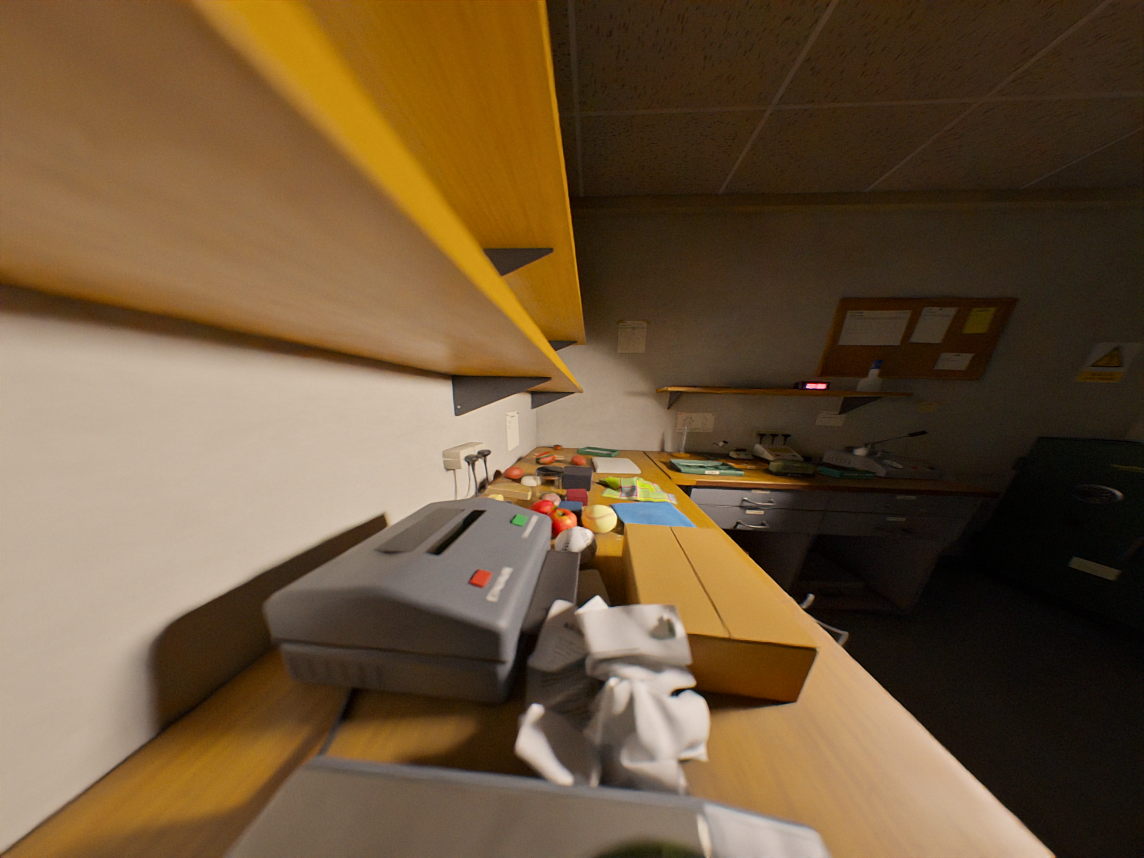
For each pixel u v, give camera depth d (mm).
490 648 190
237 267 108
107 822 151
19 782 146
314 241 88
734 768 181
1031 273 1102
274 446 254
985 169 927
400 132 275
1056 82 680
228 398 220
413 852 116
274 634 203
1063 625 1089
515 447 1065
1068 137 813
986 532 1371
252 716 203
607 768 171
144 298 146
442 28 197
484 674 198
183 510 199
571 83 711
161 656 193
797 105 747
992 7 558
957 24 584
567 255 496
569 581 293
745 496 937
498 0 183
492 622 189
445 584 206
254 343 234
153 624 188
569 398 1384
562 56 656
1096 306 1121
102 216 78
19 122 51
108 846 143
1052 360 1190
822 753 190
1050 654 955
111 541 170
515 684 231
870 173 956
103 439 165
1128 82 677
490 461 807
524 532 313
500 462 898
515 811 129
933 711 762
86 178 64
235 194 68
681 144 868
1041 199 1003
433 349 273
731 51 638
